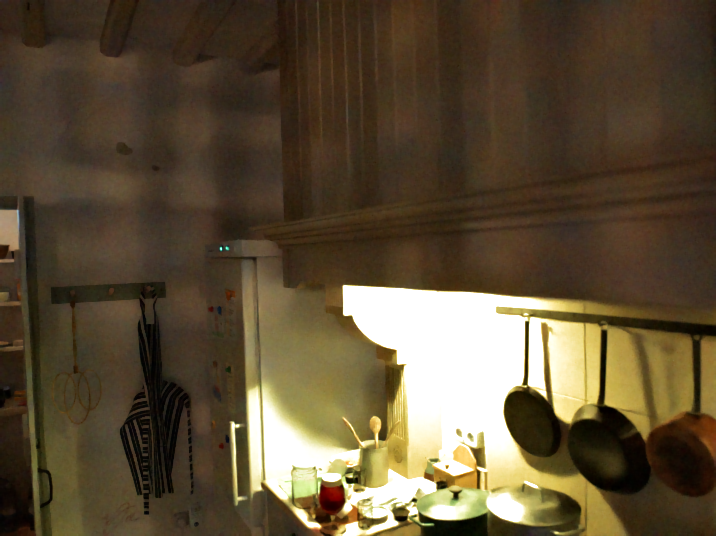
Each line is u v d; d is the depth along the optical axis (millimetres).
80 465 2645
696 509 1334
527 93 1014
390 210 1291
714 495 1295
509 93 1053
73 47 2620
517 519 1384
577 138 922
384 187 1457
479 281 1143
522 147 1030
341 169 1662
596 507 1593
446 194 1067
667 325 1385
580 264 923
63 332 2610
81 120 2641
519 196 957
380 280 1483
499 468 1945
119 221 2728
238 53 2924
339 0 1634
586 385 1613
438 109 1250
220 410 2574
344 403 2431
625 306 1493
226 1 2153
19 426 3925
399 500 1907
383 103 1446
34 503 2138
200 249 2919
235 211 3007
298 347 2327
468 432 2061
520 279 1043
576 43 914
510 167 1059
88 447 2662
